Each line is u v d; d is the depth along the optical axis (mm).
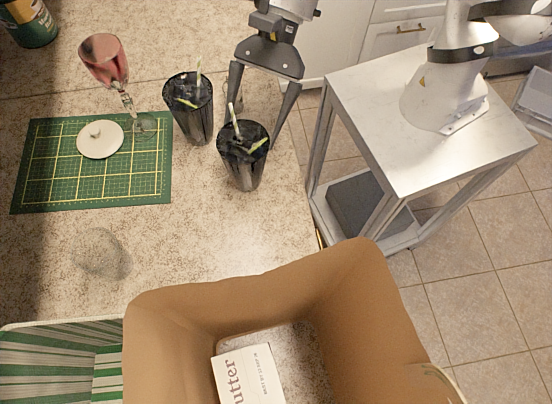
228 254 668
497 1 591
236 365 410
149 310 273
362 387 394
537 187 1771
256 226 691
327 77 968
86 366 562
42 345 454
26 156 743
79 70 840
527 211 1719
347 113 924
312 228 691
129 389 228
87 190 714
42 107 796
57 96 809
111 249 669
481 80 865
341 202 1448
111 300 633
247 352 415
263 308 379
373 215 992
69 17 908
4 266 654
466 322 1512
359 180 1489
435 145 886
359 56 1722
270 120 790
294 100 581
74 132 768
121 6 926
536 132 1890
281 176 735
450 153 878
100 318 388
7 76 830
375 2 1469
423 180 847
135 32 890
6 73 833
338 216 1491
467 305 1540
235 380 404
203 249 672
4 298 632
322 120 1096
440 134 896
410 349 253
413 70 982
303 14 521
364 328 341
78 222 690
